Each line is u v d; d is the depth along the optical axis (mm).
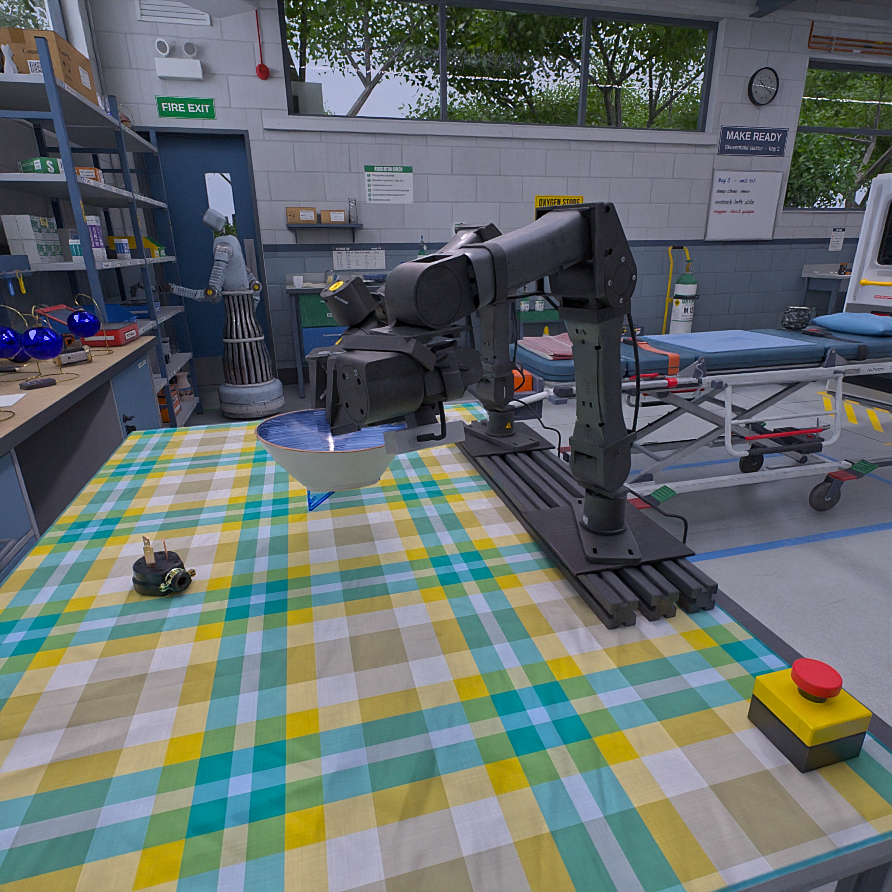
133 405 2130
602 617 711
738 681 618
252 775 515
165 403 3570
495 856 444
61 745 548
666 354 2160
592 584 729
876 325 2478
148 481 1166
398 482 1146
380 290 990
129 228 4404
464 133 4833
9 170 2593
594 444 753
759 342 2407
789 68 5430
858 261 4366
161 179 3756
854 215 6160
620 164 5317
